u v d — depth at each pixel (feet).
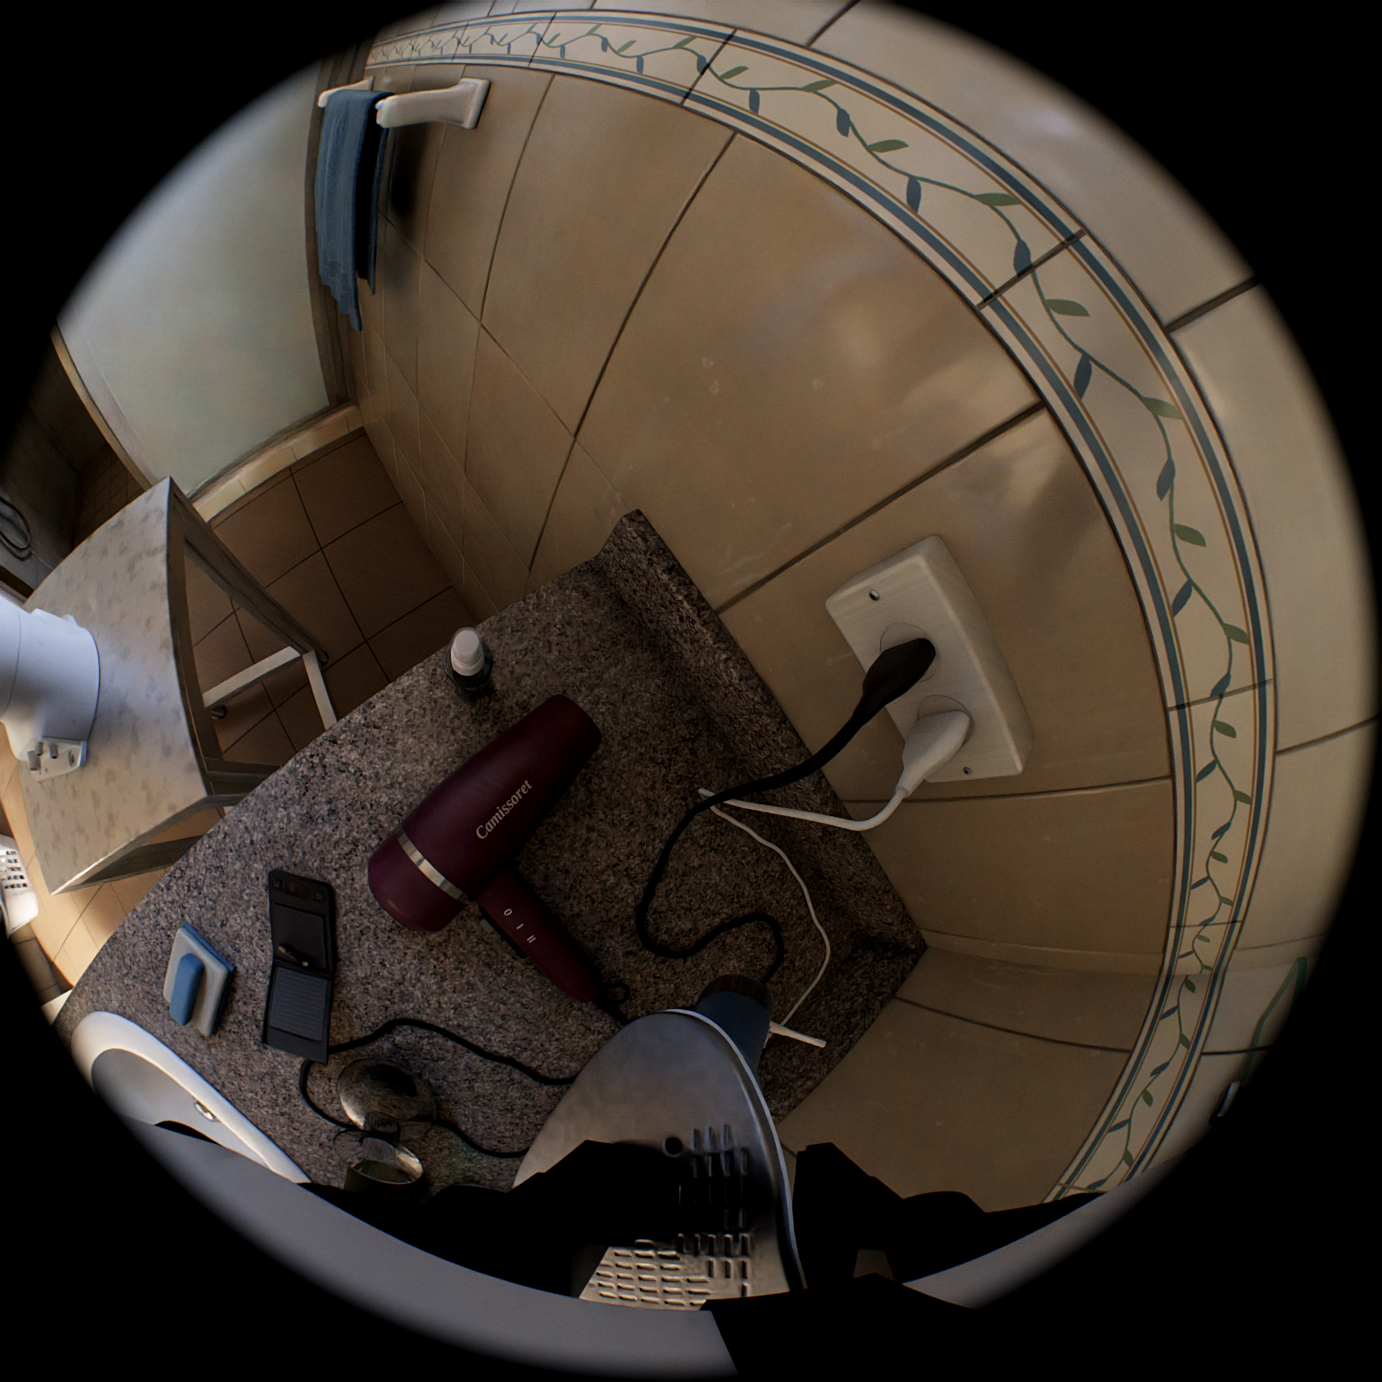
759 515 0.914
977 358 0.416
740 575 1.068
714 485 0.955
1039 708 0.634
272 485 3.165
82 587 0.583
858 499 0.719
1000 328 0.358
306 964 0.756
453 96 0.339
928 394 0.509
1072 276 0.225
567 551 1.676
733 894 1.364
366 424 3.495
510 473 1.662
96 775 0.563
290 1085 0.603
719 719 1.402
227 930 0.701
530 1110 0.920
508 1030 0.990
